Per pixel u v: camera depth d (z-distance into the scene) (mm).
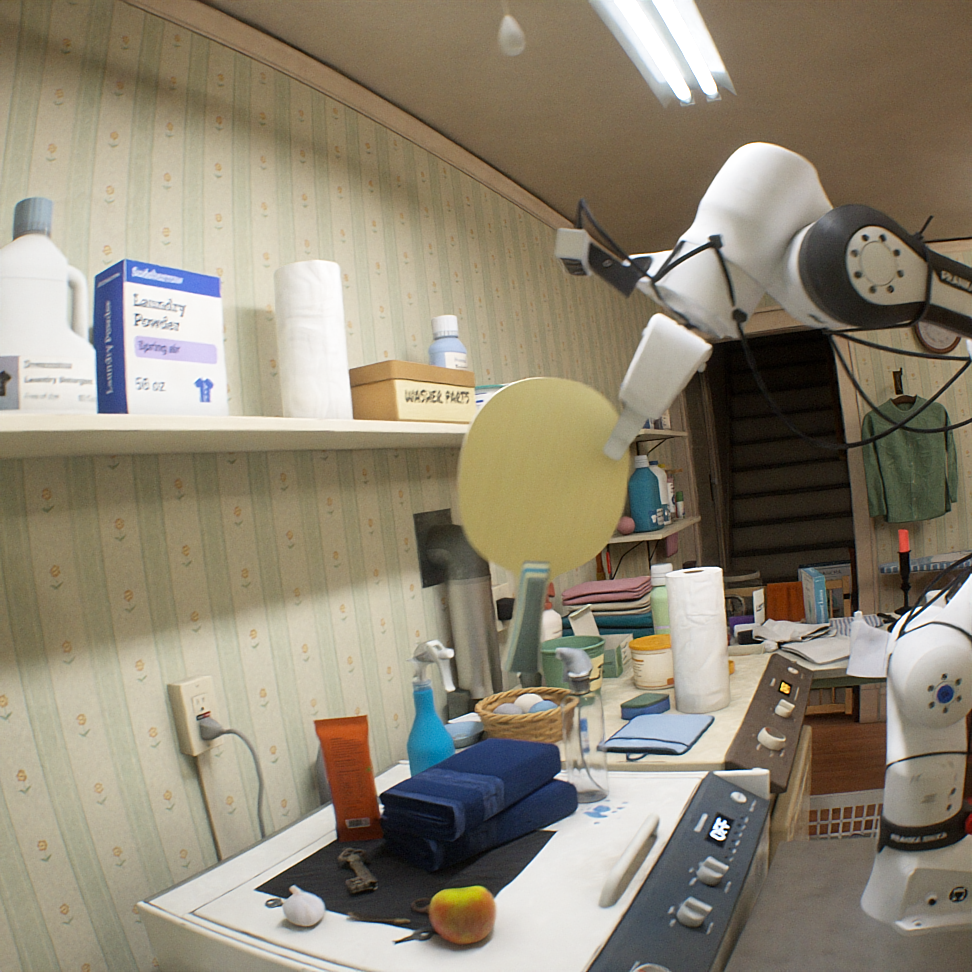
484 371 2206
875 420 3405
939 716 678
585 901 828
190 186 1233
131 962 904
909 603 3571
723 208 620
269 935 784
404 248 1877
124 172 1091
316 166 1573
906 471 3351
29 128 903
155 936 834
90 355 851
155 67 1138
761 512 5651
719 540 5249
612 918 777
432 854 940
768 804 1124
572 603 2317
